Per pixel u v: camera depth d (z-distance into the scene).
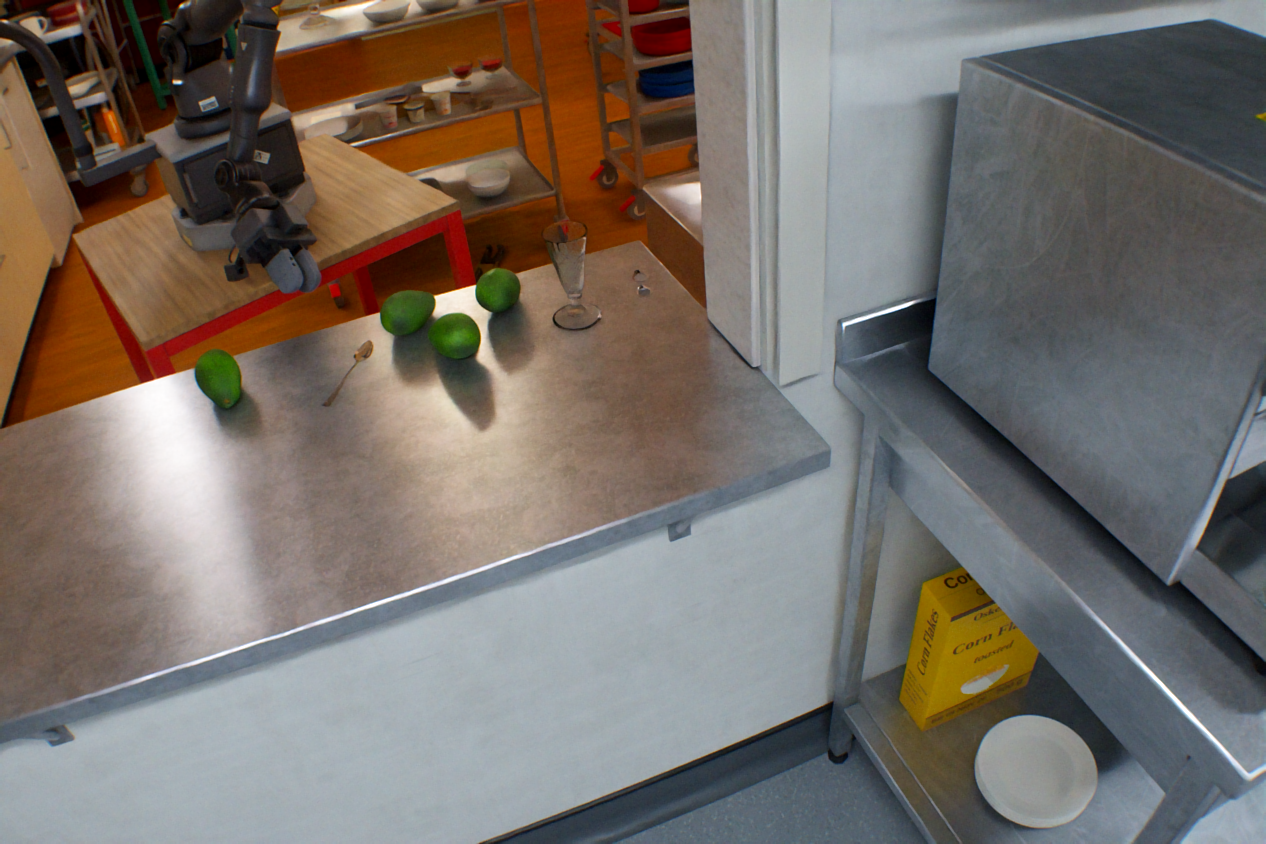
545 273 1.290
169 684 0.798
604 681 1.307
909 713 1.468
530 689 1.255
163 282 1.347
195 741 1.076
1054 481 0.901
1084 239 0.741
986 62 0.801
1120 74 0.761
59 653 0.812
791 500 1.228
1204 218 0.614
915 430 0.985
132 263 1.417
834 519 1.289
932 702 1.386
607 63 4.965
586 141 4.064
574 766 1.412
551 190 3.158
